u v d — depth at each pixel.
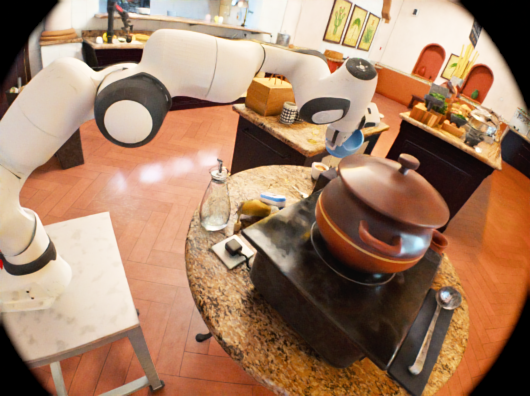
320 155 1.403
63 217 1.702
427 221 0.342
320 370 0.479
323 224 0.433
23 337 0.478
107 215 0.830
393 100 8.255
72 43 2.454
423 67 7.285
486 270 2.224
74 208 1.790
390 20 6.806
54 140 0.374
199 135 3.111
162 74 0.373
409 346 0.540
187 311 1.402
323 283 0.426
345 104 0.517
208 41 0.382
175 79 0.384
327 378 0.468
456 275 0.775
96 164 2.251
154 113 0.360
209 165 2.626
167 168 2.431
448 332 0.596
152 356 1.176
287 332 0.530
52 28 2.252
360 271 0.447
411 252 0.373
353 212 0.389
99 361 1.092
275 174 1.026
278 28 4.673
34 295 0.534
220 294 0.568
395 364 0.501
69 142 1.987
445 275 0.765
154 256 1.637
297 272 0.433
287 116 1.417
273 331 0.526
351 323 0.376
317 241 0.504
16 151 0.346
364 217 0.378
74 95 0.343
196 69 0.382
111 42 2.494
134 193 2.061
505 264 2.369
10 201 0.384
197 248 0.655
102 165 2.258
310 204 0.598
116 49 2.555
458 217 2.914
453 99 2.894
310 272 0.439
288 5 4.415
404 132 2.530
